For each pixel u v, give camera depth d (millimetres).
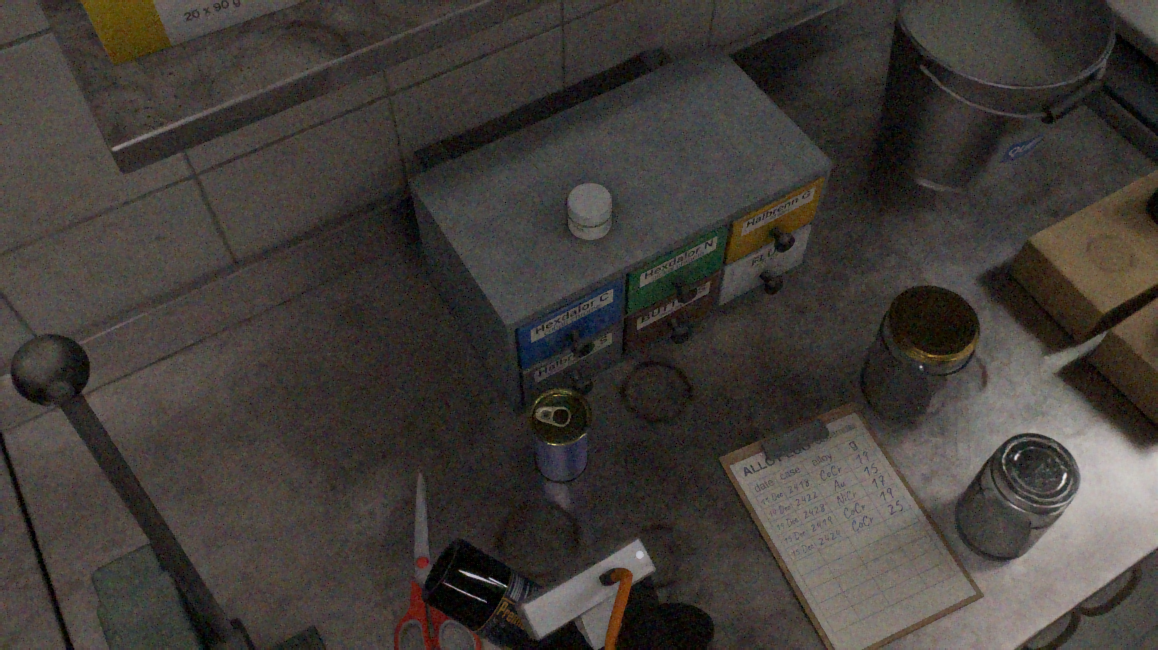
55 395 550
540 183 1053
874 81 1376
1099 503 1050
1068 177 1285
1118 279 1122
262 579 1009
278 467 1073
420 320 1172
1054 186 1277
